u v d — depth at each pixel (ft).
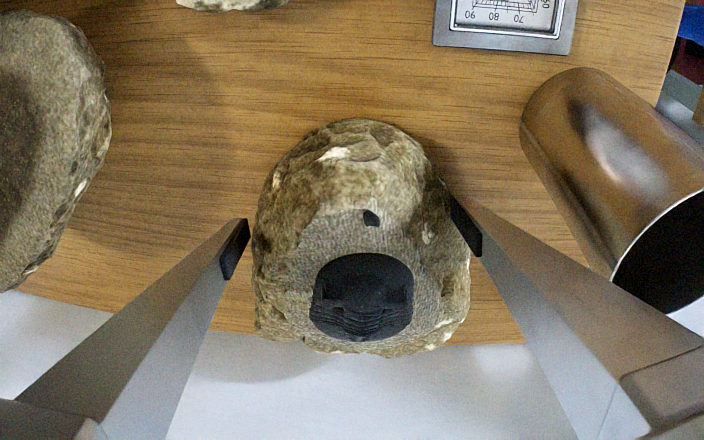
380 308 0.415
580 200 0.326
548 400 0.619
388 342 0.525
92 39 0.452
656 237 0.362
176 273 0.338
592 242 0.301
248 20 0.437
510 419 0.595
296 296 0.459
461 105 0.477
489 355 0.718
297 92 0.480
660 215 0.236
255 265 0.462
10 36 0.333
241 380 0.666
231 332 0.742
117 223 0.610
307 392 0.653
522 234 0.348
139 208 0.589
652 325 0.188
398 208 0.399
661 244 0.352
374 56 0.453
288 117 0.497
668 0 0.385
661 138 0.283
